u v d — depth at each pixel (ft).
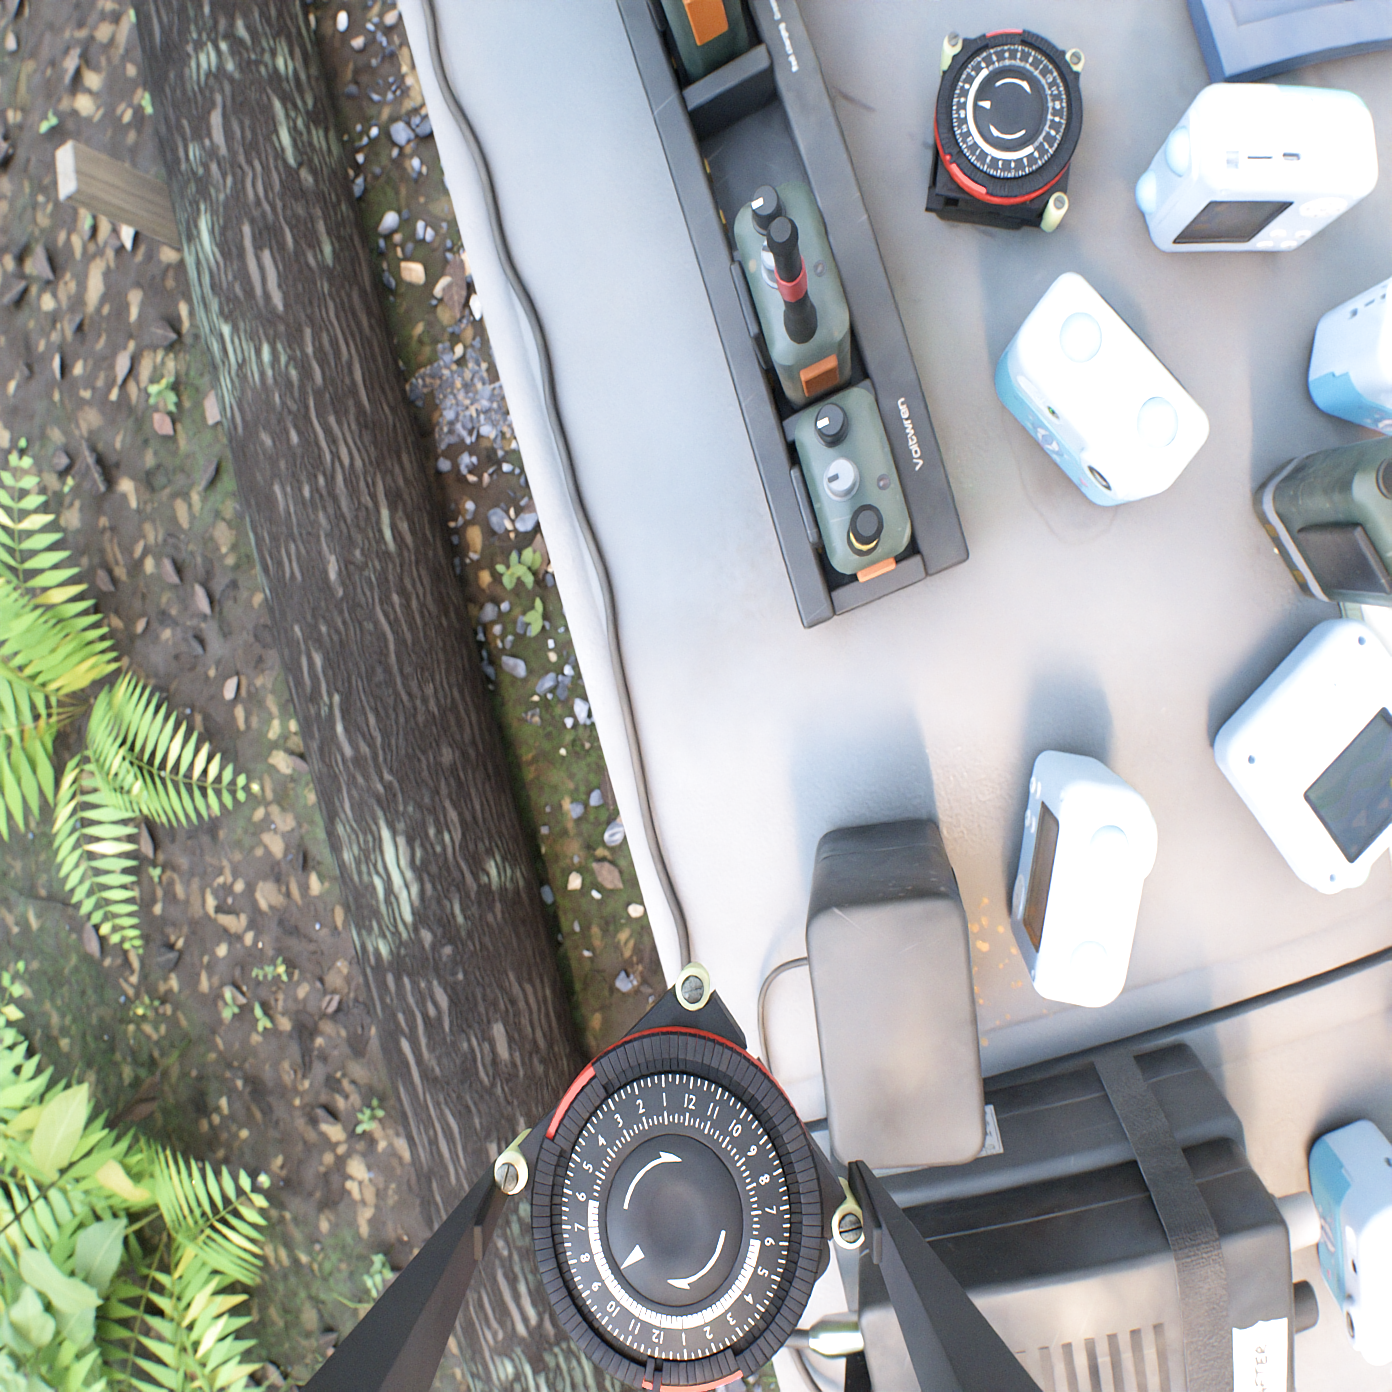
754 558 1.538
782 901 1.587
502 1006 3.634
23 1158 4.992
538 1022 3.740
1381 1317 1.094
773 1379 4.226
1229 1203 1.054
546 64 1.551
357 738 3.510
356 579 3.525
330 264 3.619
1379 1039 1.307
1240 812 1.349
